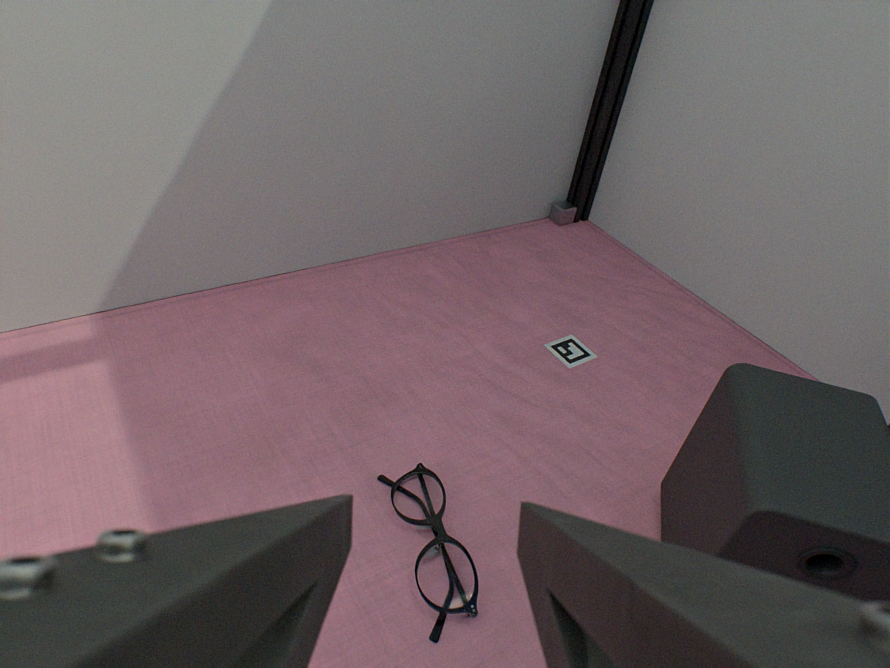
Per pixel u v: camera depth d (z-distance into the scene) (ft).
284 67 1.907
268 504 1.571
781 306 2.300
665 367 2.208
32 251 1.843
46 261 1.882
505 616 1.415
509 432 1.867
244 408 1.816
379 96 2.139
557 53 2.441
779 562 1.163
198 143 1.908
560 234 2.906
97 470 1.590
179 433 1.715
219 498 1.568
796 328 2.272
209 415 1.779
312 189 2.222
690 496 1.443
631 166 2.732
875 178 1.922
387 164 2.330
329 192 2.268
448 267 2.560
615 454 1.849
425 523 1.519
